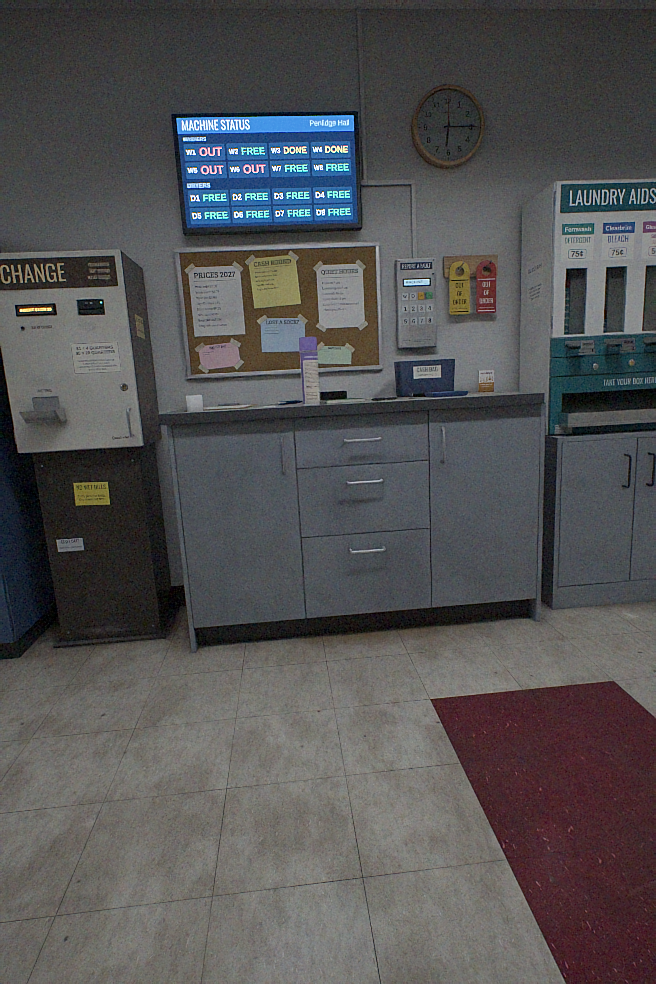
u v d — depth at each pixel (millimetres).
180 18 2165
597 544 2327
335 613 2173
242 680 1930
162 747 1590
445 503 2126
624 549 2343
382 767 1460
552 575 2344
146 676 1992
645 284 2320
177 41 2179
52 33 2136
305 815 1311
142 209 2284
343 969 963
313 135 2232
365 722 1656
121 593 2263
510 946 987
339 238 2375
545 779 1386
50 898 1129
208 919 1067
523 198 2412
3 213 2240
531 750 1495
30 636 2285
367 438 2050
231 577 2106
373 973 954
